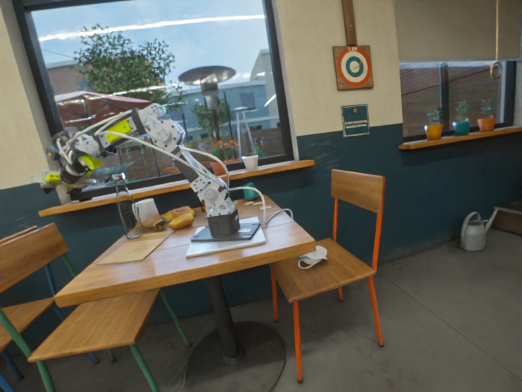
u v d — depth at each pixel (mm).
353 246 1561
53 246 888
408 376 837
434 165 1579
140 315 814
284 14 1170
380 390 808
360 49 1277
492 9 1497
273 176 1342
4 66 949
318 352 1028
